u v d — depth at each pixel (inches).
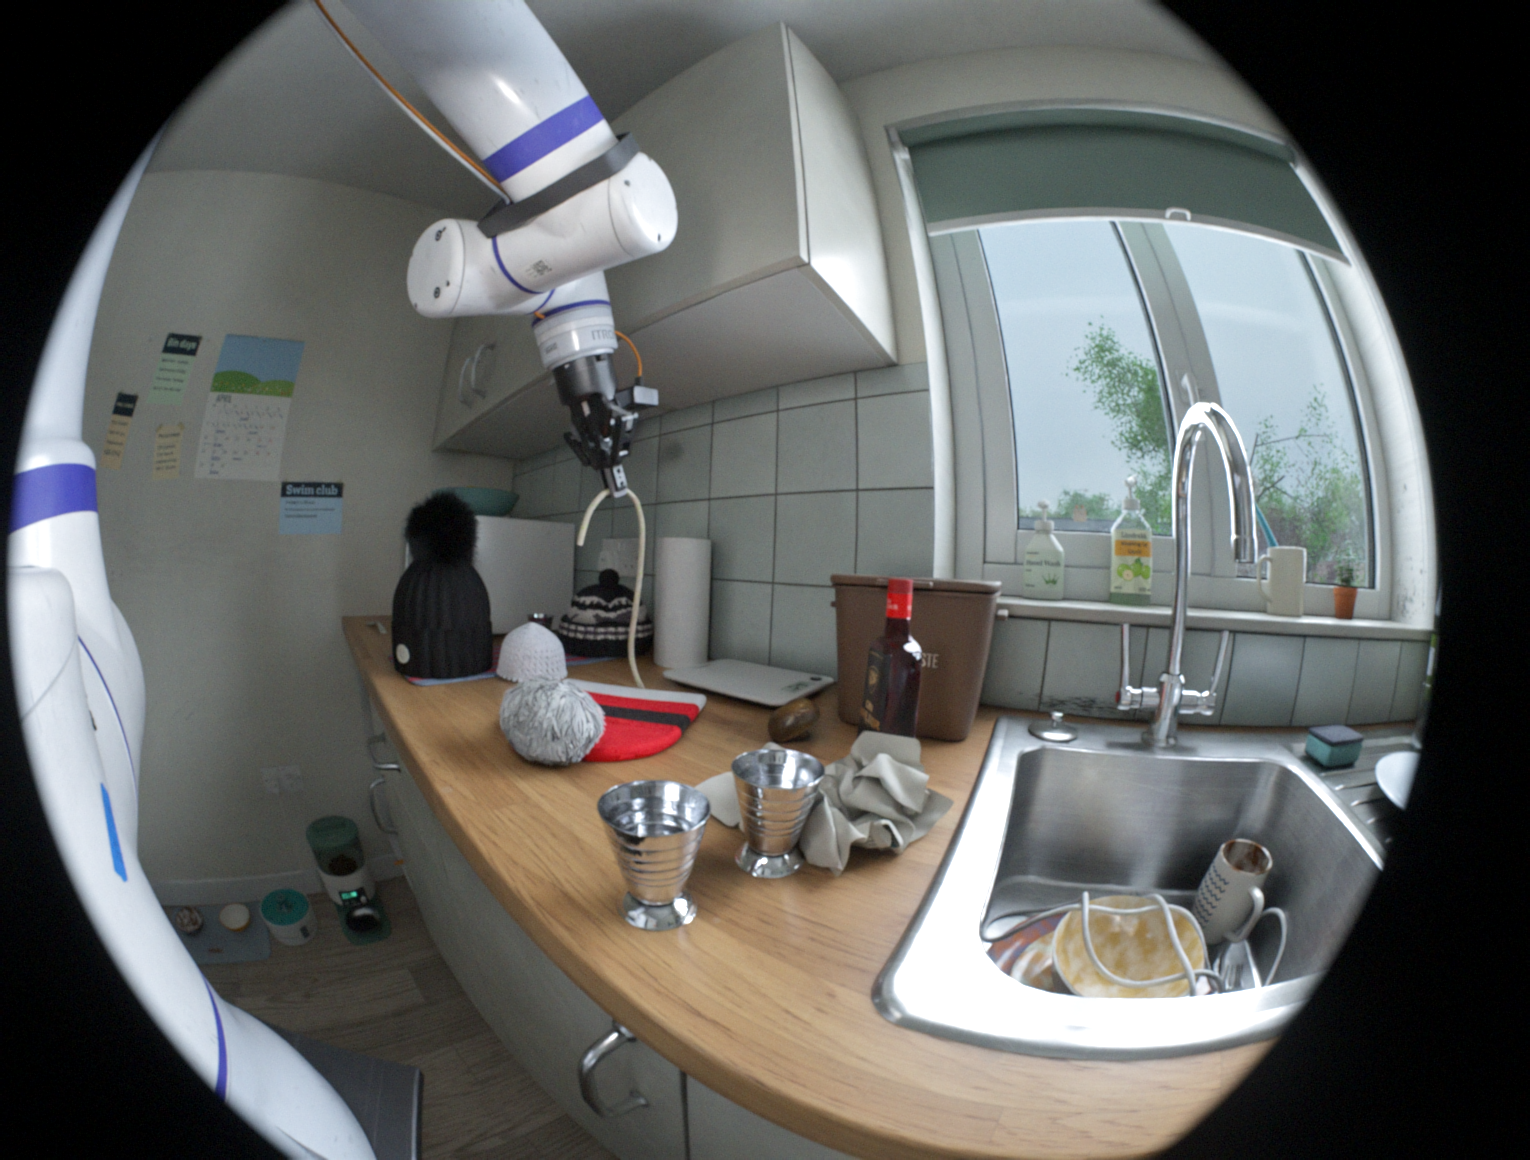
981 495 28.55
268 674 31.39
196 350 19.07
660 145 21.57
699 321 21.84
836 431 27.92
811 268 16.36
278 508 32.21
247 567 29.41
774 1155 4.14
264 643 31.19
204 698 23.90
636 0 14.54
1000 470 27.75
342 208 28.73
